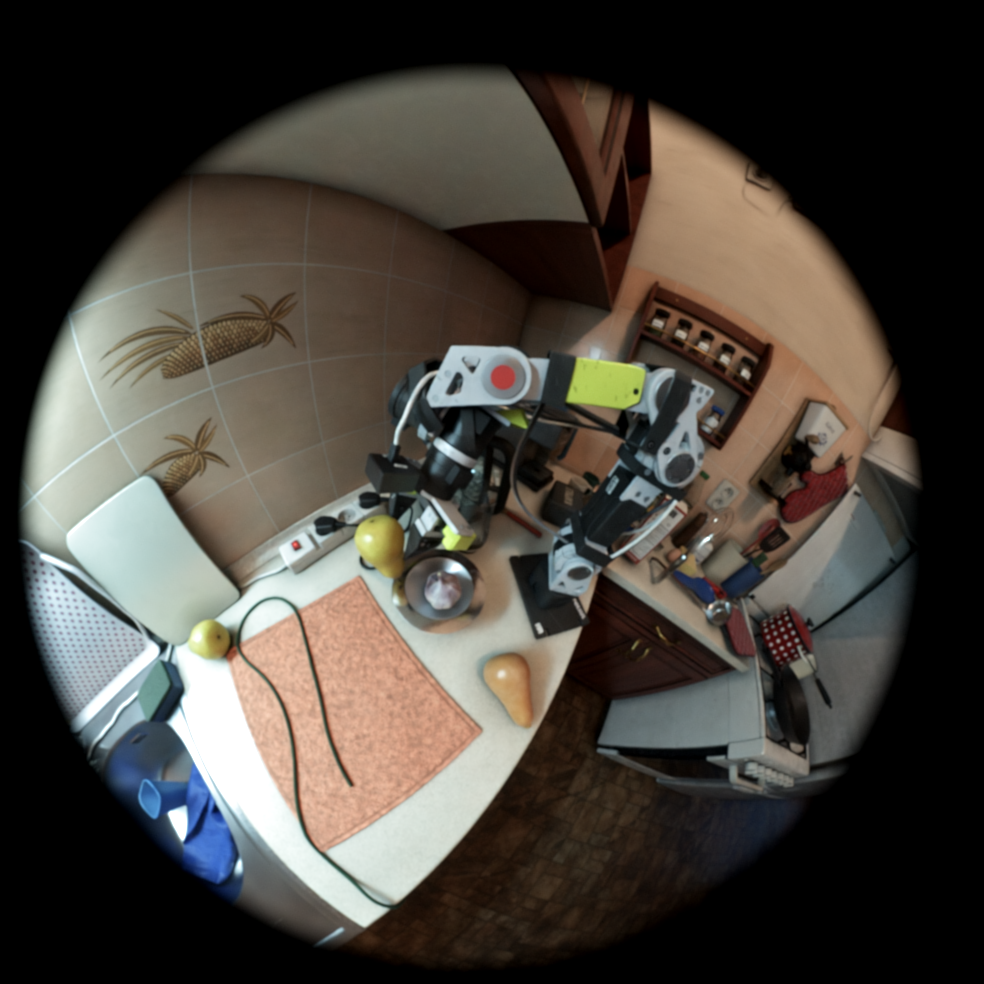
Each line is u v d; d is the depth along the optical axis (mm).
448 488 240
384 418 439
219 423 175
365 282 217
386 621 313
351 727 191
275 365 202
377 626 304
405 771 166
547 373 148
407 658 280
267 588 292
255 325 145
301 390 259
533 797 516
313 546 341
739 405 312
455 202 132
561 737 737
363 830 94
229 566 268
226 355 137
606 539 249
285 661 223
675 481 165
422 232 201
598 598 578
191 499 175
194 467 165
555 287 412
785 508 295
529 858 278
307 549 333
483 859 282
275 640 238
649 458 171
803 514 243
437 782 164
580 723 788
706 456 466
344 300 216
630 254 287
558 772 604
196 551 182
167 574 141
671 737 378
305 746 152
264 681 190
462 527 217
